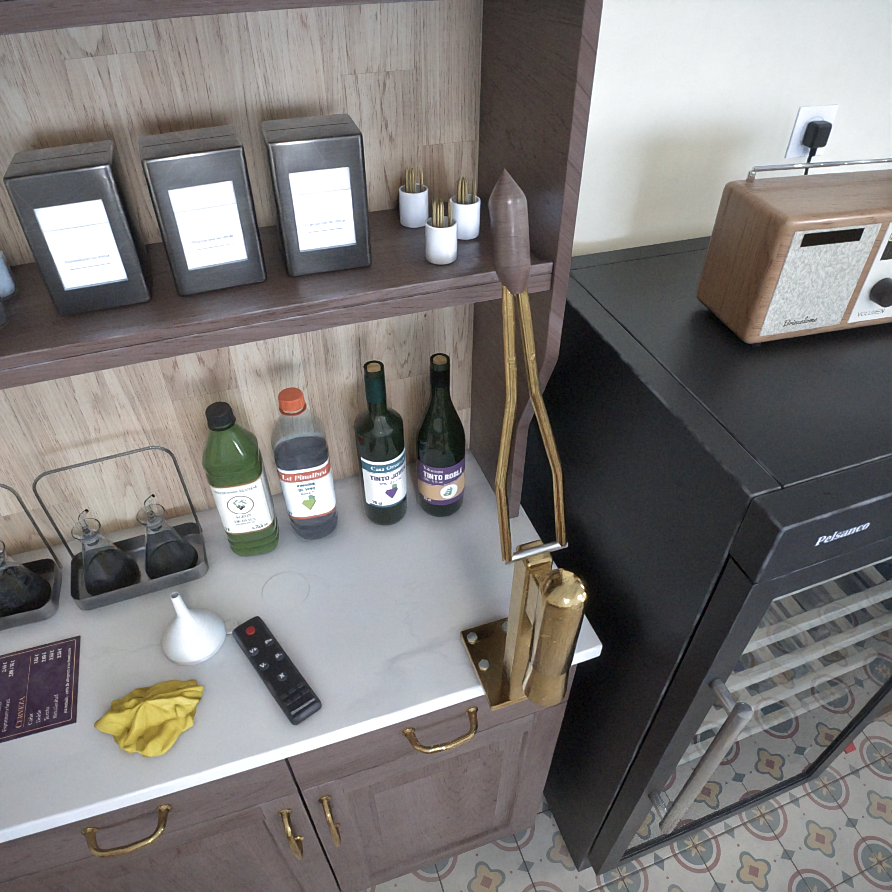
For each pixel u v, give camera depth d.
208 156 0.645
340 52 0.762
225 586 1.023
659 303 0.919
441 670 0.921
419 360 1.090
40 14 0.464
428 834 1.305
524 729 1.115
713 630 0.760
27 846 0.839
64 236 0.646
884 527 0.691
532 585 0.689
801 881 1.489
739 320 0.822
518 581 0.718
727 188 0.798
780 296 0.778
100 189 0.629
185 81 0.728
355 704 0.882
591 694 1.159
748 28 0.925
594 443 0.941
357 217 0.735
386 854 1.302
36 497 0.936
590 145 0.965
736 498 0.667
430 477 1.067
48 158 0.634
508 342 0.602
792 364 0.812
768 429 0.719
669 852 1.543
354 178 0.706
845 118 1.081
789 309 0.796
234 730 0.853
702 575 0.754
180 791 0.872
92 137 0.732
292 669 0.901
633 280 0.967
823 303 0.805
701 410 0.743
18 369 0.629
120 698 0.883
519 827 1.473
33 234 0.633
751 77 0.977
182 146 0.653
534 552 0.689
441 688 0.901
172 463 1.055
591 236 1.069
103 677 0.905
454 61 0.811
